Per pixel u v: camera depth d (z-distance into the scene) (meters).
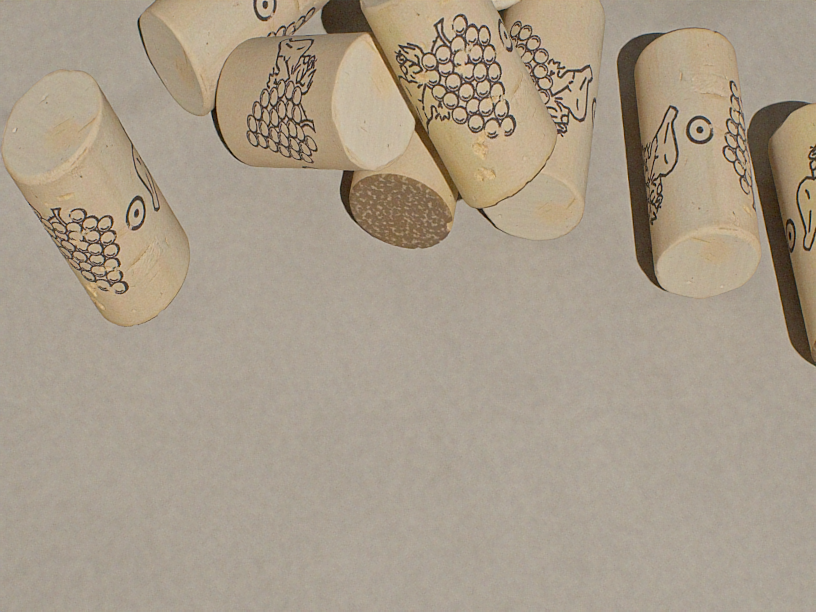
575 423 0.461
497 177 0.443
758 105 0.497
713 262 0.463
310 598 0.442
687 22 0.507
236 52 0.474
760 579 0.447
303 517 0.450
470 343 0.469
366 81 0.446
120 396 0.461
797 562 0.449
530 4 0.480
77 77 0.438
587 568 0.447
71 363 0.464
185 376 0.463
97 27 0.501
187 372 0.463
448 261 0.477
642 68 0.480
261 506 0.451
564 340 0.470
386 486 0.454
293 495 0.452
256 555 0.446
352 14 0.505
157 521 0.449
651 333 0.471
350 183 0.485
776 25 0.507
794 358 0.470
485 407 0.462
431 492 0.453
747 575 0.447
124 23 0.502
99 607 0.440
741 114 0.474
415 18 0.429
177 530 0.448
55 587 0.442
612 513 0.453
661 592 0.445
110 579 0.443
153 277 0.454
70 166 0.428
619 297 0.475
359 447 0.457
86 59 0.497
